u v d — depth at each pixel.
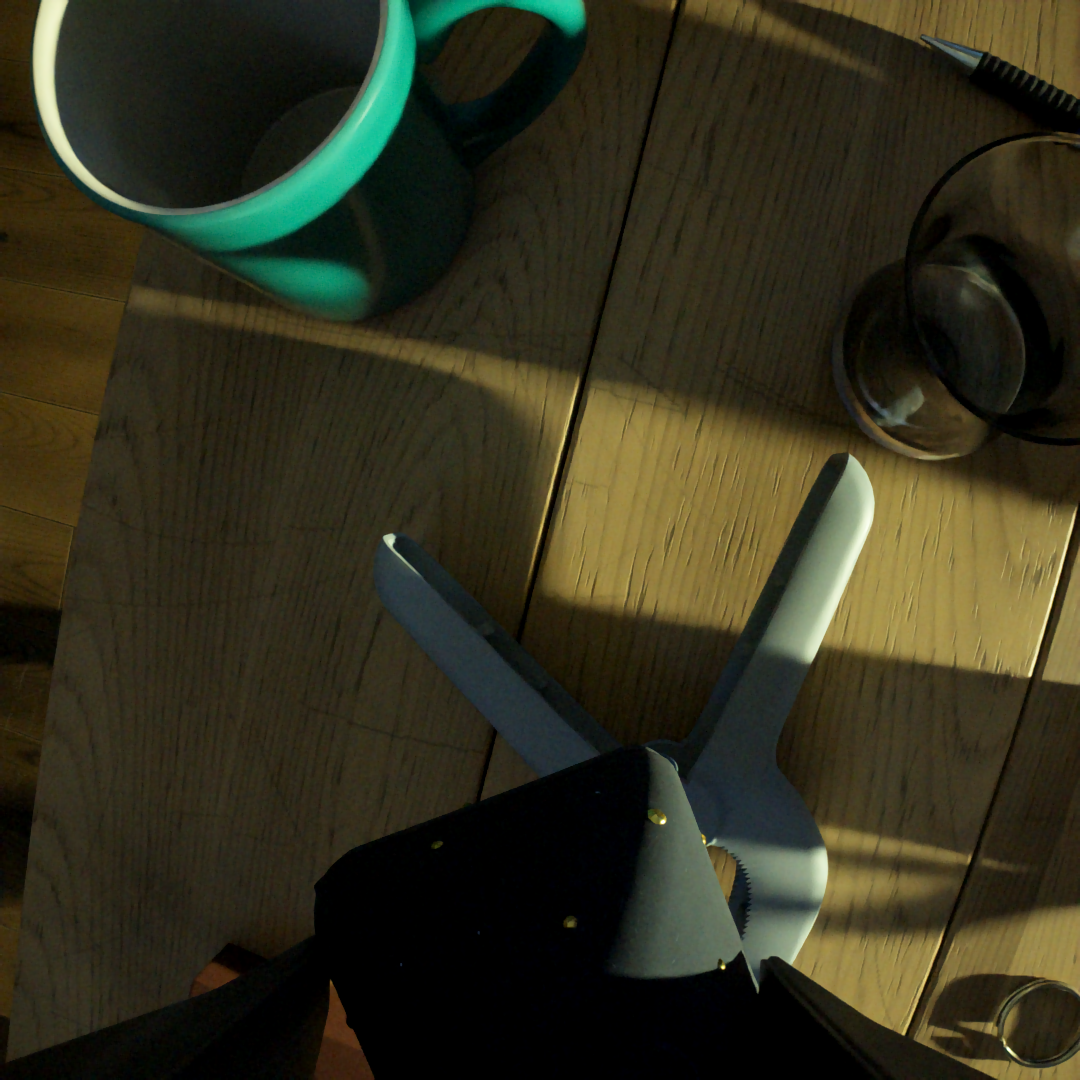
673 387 0.237
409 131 0.167
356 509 0.249
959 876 0.237
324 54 0.215
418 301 0.243
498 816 0.122
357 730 0.254
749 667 0.206
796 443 0.234
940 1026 0.240
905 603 0.233
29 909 0.273
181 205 0.203
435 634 0.213
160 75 0.188
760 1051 0.108
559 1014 0.094
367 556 0.250
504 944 0.100
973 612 0.231
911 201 0.225
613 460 0.240
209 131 0.215
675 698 0.243
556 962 0.097
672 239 0.234
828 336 0.231
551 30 0.178
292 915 0.261
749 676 0.206
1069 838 0.232
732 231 0.232
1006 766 0.234
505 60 0.235
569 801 0.118
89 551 0.260
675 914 0.102
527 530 0.244
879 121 0.224
